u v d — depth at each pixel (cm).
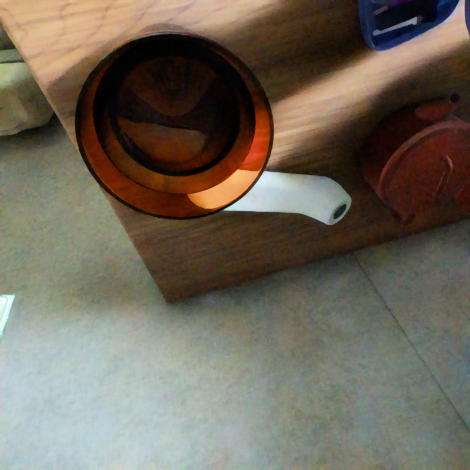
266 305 39.6
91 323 41.7
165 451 30.4
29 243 54.9
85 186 65.0
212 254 37.4
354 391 31.5
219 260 38.3
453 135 26.9
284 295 40.2
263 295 40.7
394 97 29.6
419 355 33.0
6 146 83.5
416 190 30.0
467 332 34.0
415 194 30.3
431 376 31.5
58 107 24.0
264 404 31.9
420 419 29.3
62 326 42.0
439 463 27.1
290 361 34.4
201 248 36.4
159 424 32.1
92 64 22.7
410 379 31.6
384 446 28.3
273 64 25.3
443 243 42.3
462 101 31.5
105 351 38.6
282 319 38.0
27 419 34.5
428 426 28.8
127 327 40.4
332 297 39.0
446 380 31.1
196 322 39.4
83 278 47.4
